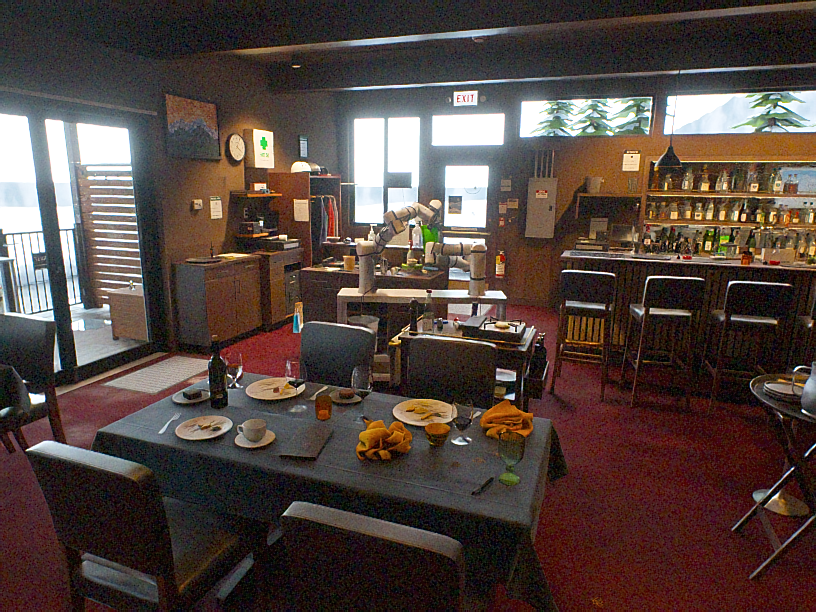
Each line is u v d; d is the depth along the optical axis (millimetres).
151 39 4786
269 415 2252
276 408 2323
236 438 2010
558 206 7453
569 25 3698
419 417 2227
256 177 6483
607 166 7136
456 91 7562
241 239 6210
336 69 6203
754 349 4898
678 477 3237
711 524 2787
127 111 4673
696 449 3587
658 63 5094
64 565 1738
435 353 2746
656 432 3829
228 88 5871
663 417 4082
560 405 4280
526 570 1551
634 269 5110
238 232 6253
